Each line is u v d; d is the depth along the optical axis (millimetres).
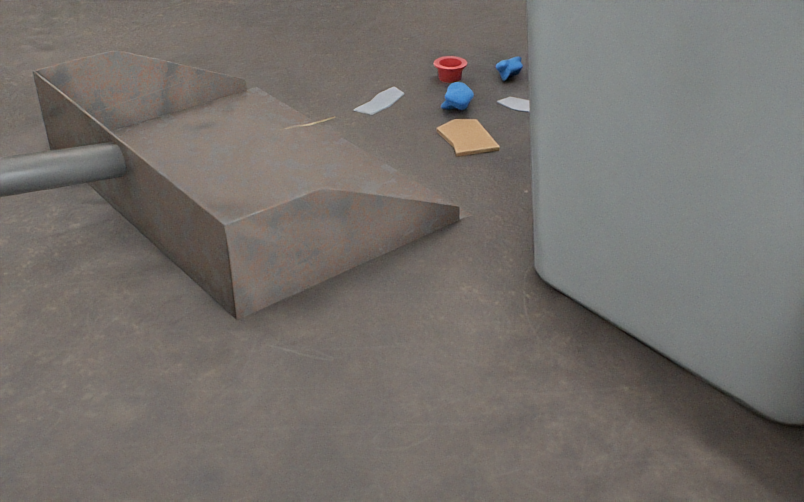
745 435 512
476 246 668
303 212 595
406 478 486
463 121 828
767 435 512
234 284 582
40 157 623
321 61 952
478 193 730
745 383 519
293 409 528
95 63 782
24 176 613
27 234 679
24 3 1095
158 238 656
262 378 550
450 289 624
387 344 576
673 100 479
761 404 516
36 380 548
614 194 540
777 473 489
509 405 531
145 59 810
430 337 582
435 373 554
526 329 589
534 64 550
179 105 850
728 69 446
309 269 619
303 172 755
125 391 540
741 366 516
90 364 560
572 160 556
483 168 764
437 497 475
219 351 570
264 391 540
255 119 837
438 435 511
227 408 529
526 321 596
